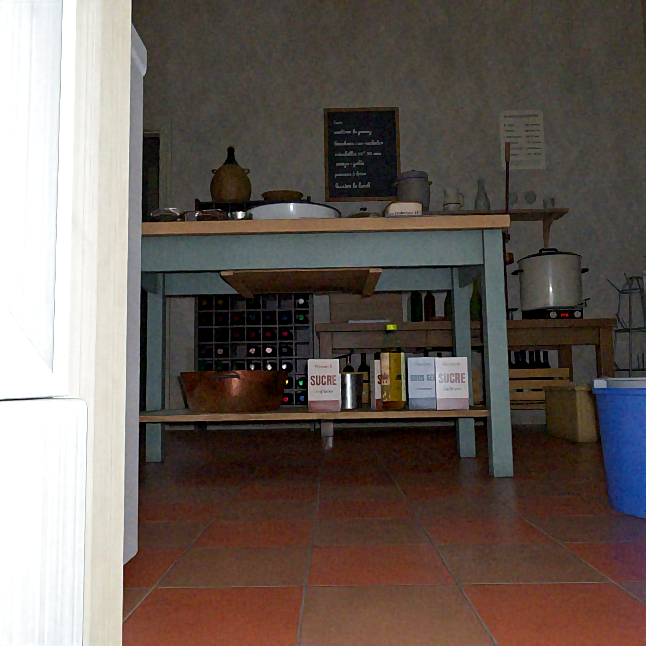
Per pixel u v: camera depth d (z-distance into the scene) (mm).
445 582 900
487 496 1562
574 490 1625
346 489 1700
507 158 3754
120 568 331
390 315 3753
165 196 4259
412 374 2065
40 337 181
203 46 4376
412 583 898
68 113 251
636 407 1286
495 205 4228
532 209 3997
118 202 339
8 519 134
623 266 4172
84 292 260
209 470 2127
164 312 2467
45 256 185
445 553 1052
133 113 943
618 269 4171
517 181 4242
